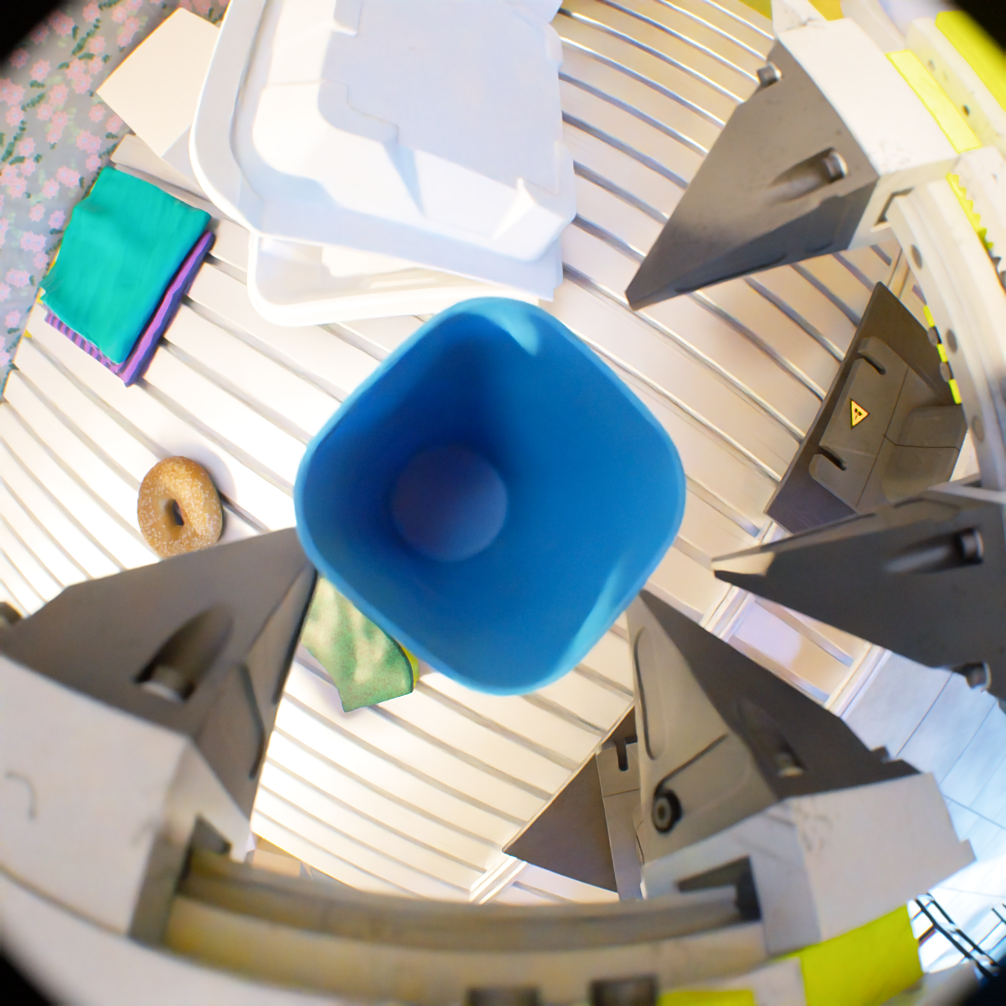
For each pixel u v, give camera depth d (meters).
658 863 0.067
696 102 0.291
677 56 0.284
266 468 0.350
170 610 0.054
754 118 0.071
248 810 0.057
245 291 0.319
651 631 0.096
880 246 0.303
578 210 0.309
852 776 0.055
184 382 0.329
